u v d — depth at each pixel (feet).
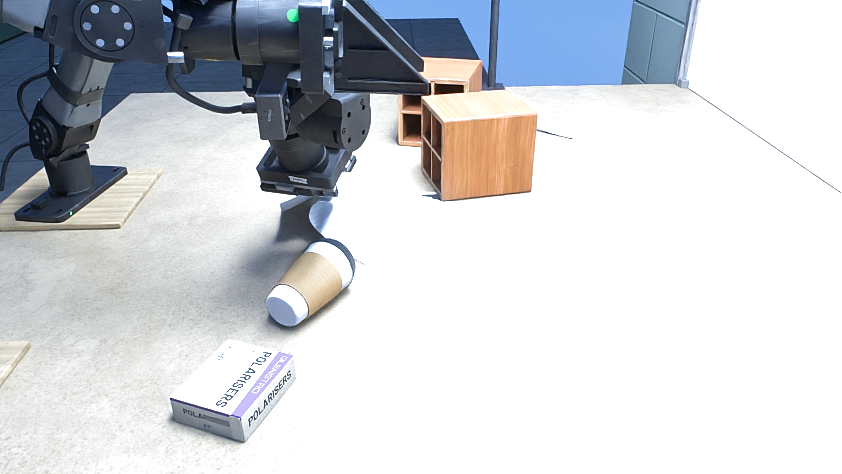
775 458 1.845
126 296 2.582
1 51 18.840
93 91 2.944
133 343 2.320
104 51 1.660
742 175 3.599
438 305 2.516
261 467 1.826
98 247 2.930
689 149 3.948
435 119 3.323
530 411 2.013
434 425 1.963
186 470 1.819
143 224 3.124
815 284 2.632
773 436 1.918
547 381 2.133
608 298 2.552
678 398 2.060
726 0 4.495
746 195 3.373
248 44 1.771
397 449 1.881
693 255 2.839
